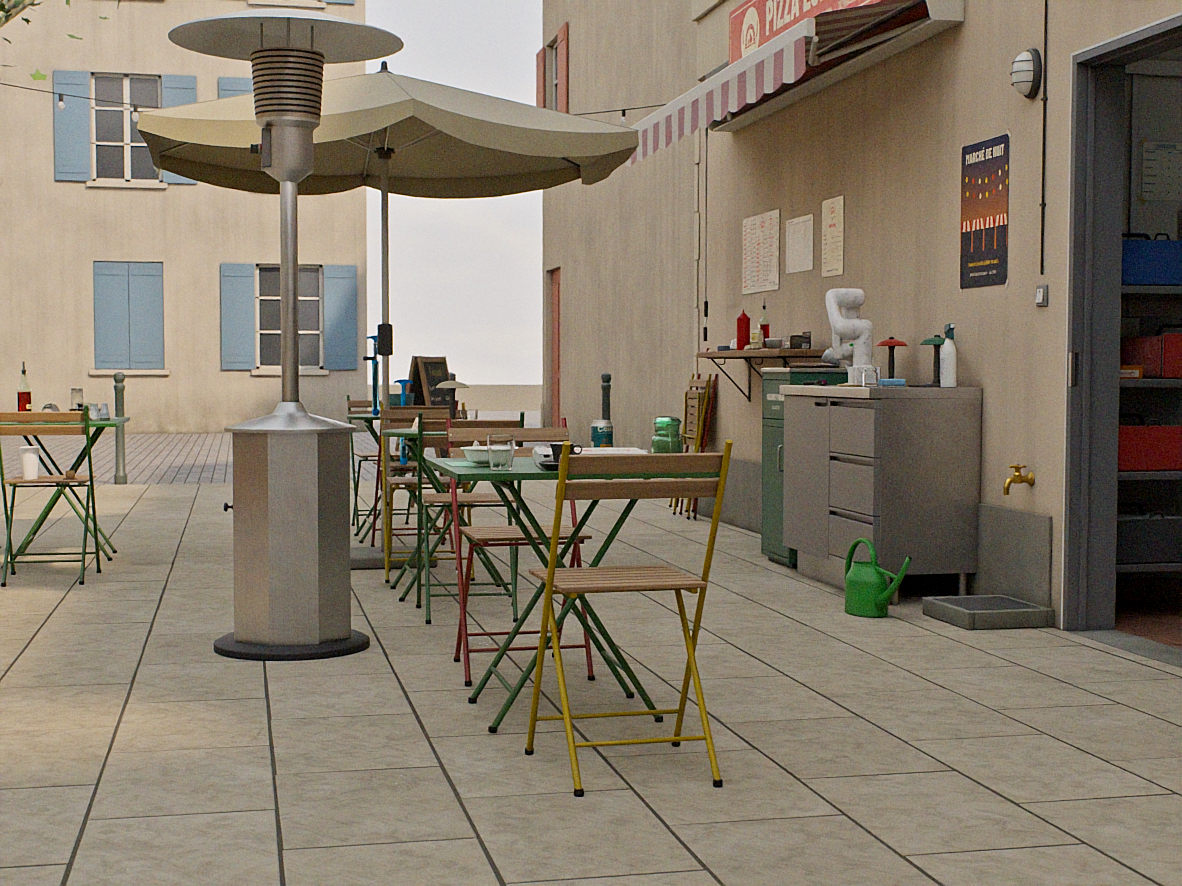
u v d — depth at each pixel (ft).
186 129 22.600
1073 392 19.199
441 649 18.061
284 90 17.473
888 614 20.681
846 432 22.113
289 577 17.478
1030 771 12.609
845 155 26.232
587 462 11.890
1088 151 19.040
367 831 10.951
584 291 62.077
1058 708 14.953
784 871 10.095
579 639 18.709
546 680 16.251
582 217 62.307
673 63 49.113
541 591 15.212
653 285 51.739
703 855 10.420
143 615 20.509
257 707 14.954
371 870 10.099
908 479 21.292
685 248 47.993
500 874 10.041
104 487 42.394
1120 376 20.097
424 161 28.651
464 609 16.250
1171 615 20.598
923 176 23.256
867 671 16.763
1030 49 19.918
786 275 29.114
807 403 23.622
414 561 25.313
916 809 11.518
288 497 17.432
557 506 11.964
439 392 35.191
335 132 21.949
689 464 12.107
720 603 21.634
